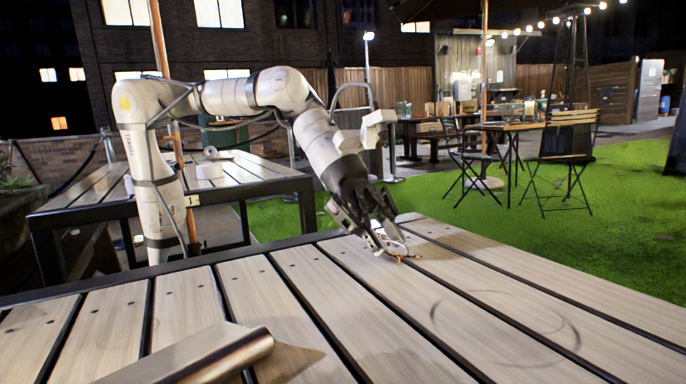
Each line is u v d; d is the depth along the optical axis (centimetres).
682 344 33.0
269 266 56.6
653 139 756.7
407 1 430.0
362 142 56.6
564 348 33.6
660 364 30.8
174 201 78.9
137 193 77.1
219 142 549.2
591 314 38.4
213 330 39.3
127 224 256.0
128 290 51.8
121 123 72.3
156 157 74.6
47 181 713.5
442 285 48.2
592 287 43.8
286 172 149.9
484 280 47.4
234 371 31.9
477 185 424.3
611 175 453.3
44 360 37.2
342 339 37.2
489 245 58.8
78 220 108.7
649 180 415.8
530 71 1186.0
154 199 76.6
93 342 39.8
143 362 35.0
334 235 68.7
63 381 33.9
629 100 1126.1
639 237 258.8
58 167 717.1
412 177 536.2
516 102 1097.7
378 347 35.6
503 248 57.2
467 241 61.1
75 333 41.8
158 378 29.3
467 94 1055.6
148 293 51.0
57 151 712.3
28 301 50.5
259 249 64.1
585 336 35.0
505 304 41.5
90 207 109.5
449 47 1000.0
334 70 870.3
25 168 696.5
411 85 1013.0
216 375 30.7
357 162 59.2
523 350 33.6
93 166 740.6
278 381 31.8
